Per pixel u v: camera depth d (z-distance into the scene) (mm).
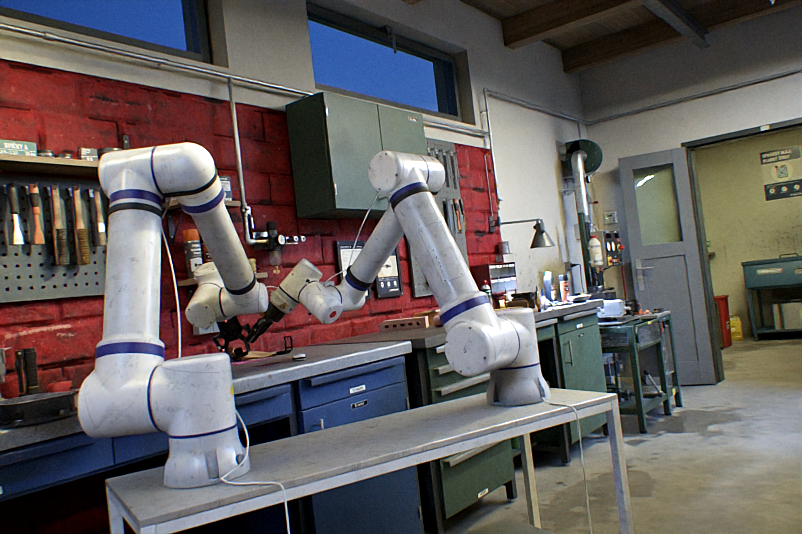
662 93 5969
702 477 3400
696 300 5786
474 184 4683
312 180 3232
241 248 2063
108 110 2592
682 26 4923
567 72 6150
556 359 3886
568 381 3927
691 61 5811
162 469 1733
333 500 2361
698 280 5778
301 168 3273
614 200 6272
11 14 2427
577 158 5595
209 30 3151
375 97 4048
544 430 3980
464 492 2979
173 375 1549
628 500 2031
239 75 3118
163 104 2787
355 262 2441
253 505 1439
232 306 2204
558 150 5838
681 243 5827
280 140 3286
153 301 1686
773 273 7959
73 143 2468
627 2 4670
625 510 2020
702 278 5826
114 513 1677
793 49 5346
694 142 5817
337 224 3539
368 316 3663
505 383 2064
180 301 2745
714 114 5718
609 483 3470
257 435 2441
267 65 3264
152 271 1706
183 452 1540
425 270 2047
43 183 2342
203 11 3106
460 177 4421
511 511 3228
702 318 5770
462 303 1961
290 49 3400
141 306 1654
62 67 2462
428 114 4477
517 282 5002
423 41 4540
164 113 2787
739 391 5369
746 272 8134
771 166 8476
